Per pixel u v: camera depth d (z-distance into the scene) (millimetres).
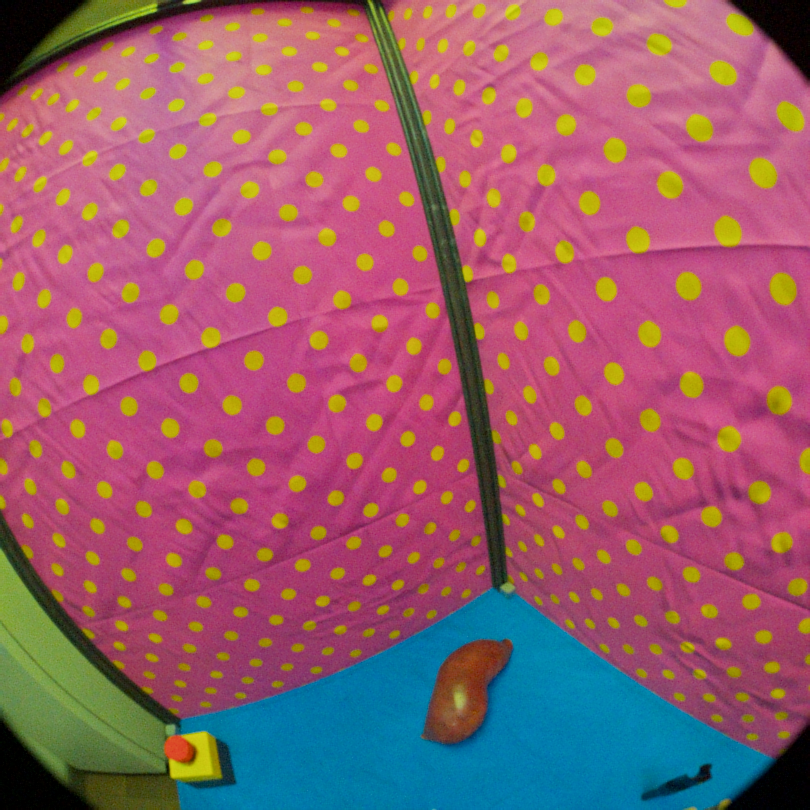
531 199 223
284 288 276
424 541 395
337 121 260
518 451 354
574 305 230
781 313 95
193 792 146
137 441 233
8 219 118
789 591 94
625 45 90
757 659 105
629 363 203
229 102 206
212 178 223
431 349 354
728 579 147
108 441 219
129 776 350
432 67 229
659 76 88
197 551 271
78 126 131
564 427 282
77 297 185
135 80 145
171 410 246
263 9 173
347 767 224
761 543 123
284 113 234
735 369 132
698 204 117
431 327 350
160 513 250
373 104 270
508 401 343
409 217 316
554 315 252
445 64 215
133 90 149
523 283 269
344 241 292
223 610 289
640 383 200
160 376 237
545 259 238
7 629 256
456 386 377
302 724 286
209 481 270
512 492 388
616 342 208
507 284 286
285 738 263
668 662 200
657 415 193
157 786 370
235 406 273
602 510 263
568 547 319
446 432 381
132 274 209
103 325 203
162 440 245
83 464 207
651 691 219
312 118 248
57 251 163
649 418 200
